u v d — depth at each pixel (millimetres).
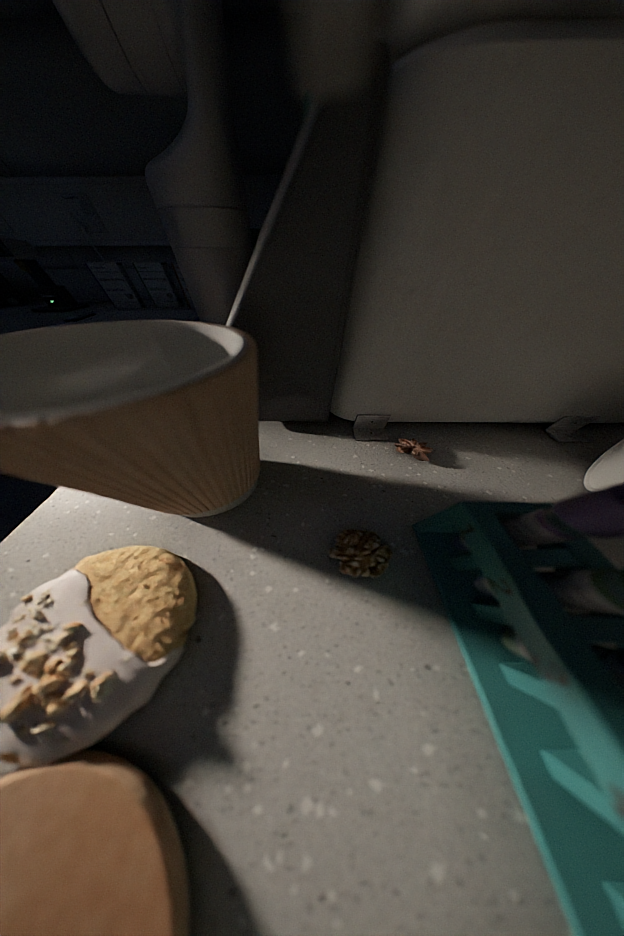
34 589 105
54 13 390
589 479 151
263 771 68
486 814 62
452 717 75
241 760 69
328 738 72
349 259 95
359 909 53
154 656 80
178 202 192
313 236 88
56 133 500
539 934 51
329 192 78
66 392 96
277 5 379
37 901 50
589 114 65
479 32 56
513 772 66
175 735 73
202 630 93
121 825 57
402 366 142
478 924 52
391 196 82
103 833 56
